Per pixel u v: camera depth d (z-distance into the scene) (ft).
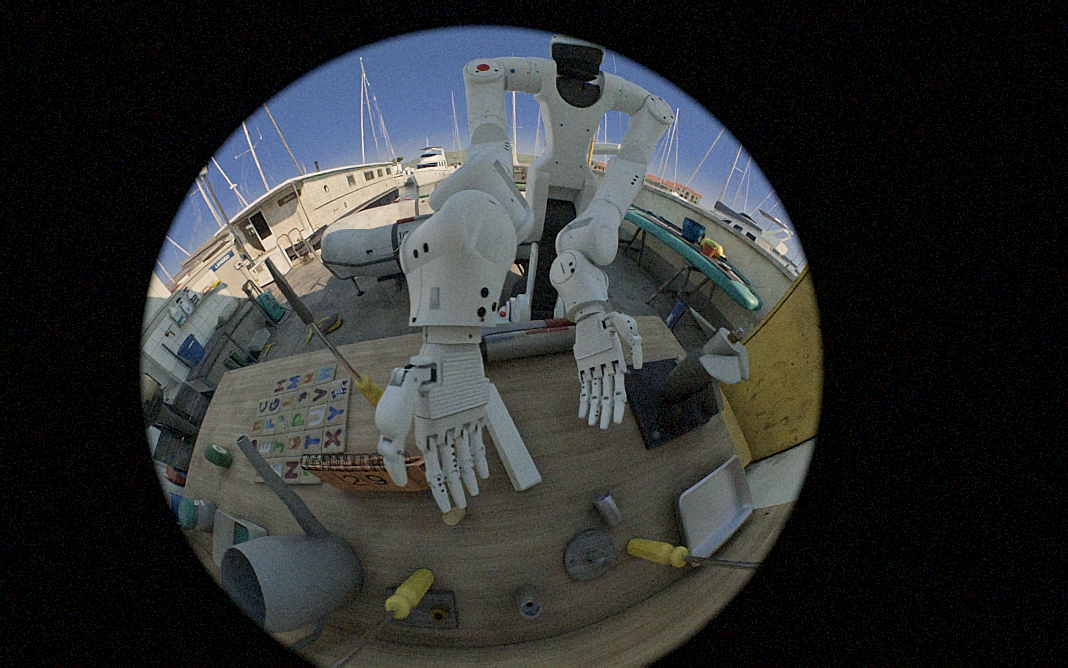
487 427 1.049
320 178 13.447
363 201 24.374
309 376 1.295
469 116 0.838
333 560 0.516
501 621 0.497
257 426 1.026
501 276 0.497
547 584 0.596
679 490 0.743
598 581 0.565
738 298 2.738
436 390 0.529
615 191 0.897
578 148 1.063
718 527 0.529
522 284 5.006
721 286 3.127
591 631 0.378
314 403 1.150
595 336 0.913
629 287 6.963
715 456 0.793
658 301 6.487
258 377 1.338
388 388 0.419
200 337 3.292
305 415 1.093
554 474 0.911
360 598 0.525
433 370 0.534
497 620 0.502
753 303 2.448
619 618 0.393
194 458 0.758
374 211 5.501
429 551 0.713
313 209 13.957
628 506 0.762
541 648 0.355
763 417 1.124
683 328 5.580
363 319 6.225
